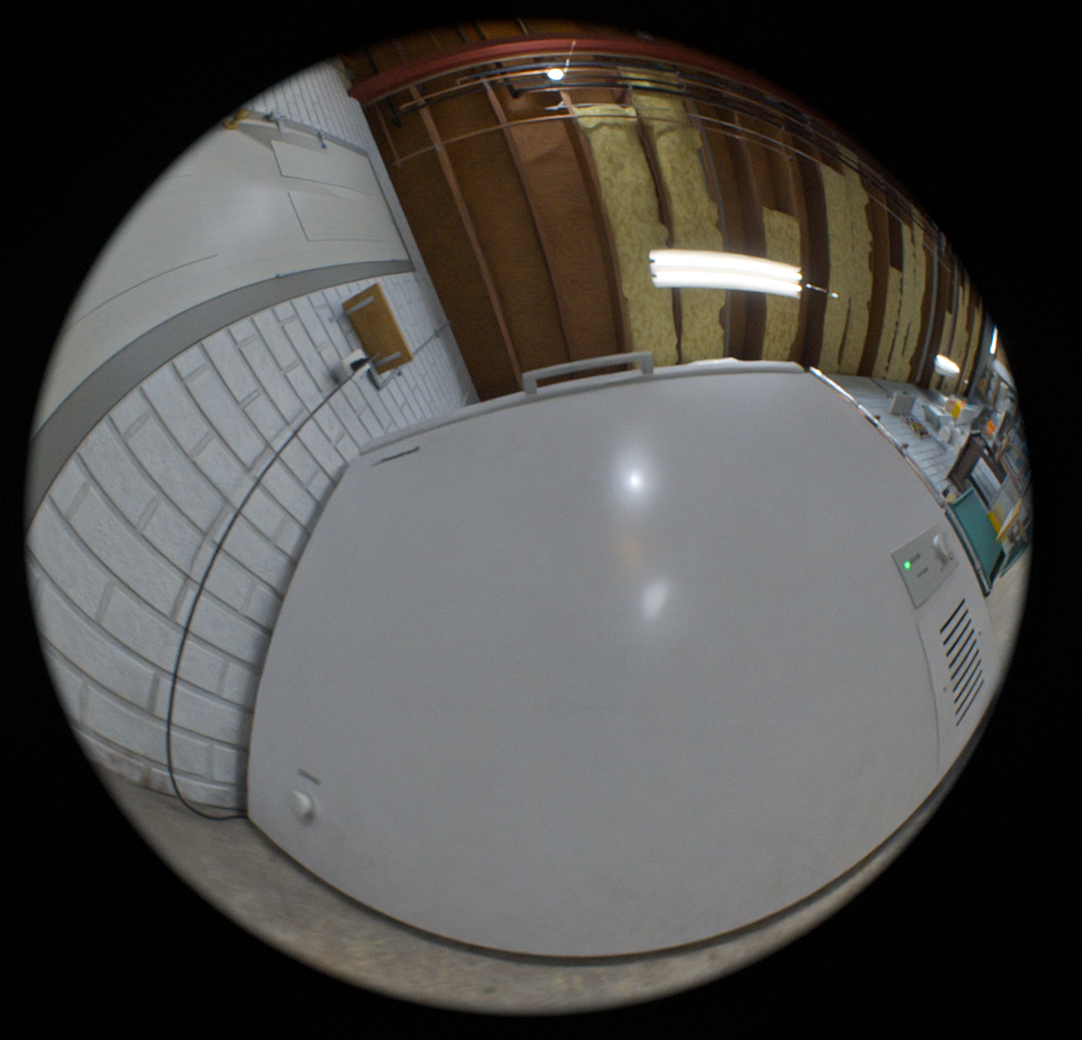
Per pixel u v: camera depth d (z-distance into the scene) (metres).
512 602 0.269
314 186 0.302
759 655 0.169
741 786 0.106
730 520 0.257
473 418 0.540
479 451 0.453
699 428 0.360
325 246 0.468
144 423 0.135
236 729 0.202
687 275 1.103
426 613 0.283
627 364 1.821
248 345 0.324
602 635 0.226
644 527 0.283
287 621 0.323
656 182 0.774
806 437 0.293
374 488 0.476
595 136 0.557
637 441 0.373
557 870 0.098
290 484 0.460
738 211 0.857
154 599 0.146
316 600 0.335
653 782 0.135
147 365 0.113
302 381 0.492
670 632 0.210
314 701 0.232
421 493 0.422
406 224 0.966
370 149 0.446
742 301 1.453
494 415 0.524
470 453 0.457
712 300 1.363
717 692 0.165
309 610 0.326
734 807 0.096
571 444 0.403
